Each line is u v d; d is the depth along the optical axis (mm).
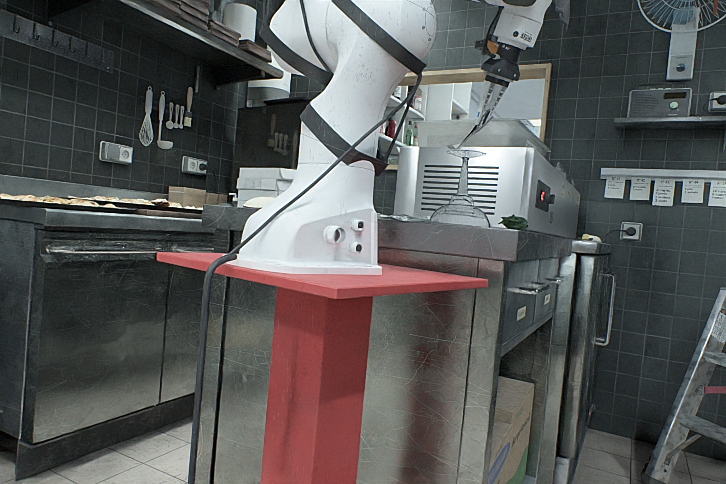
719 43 2288
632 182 2438
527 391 1424
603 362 2493
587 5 2546
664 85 2386
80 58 2253
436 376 930
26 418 1552
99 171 2387
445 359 923
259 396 1121
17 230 1583
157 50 2602
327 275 614
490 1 1025
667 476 1900
